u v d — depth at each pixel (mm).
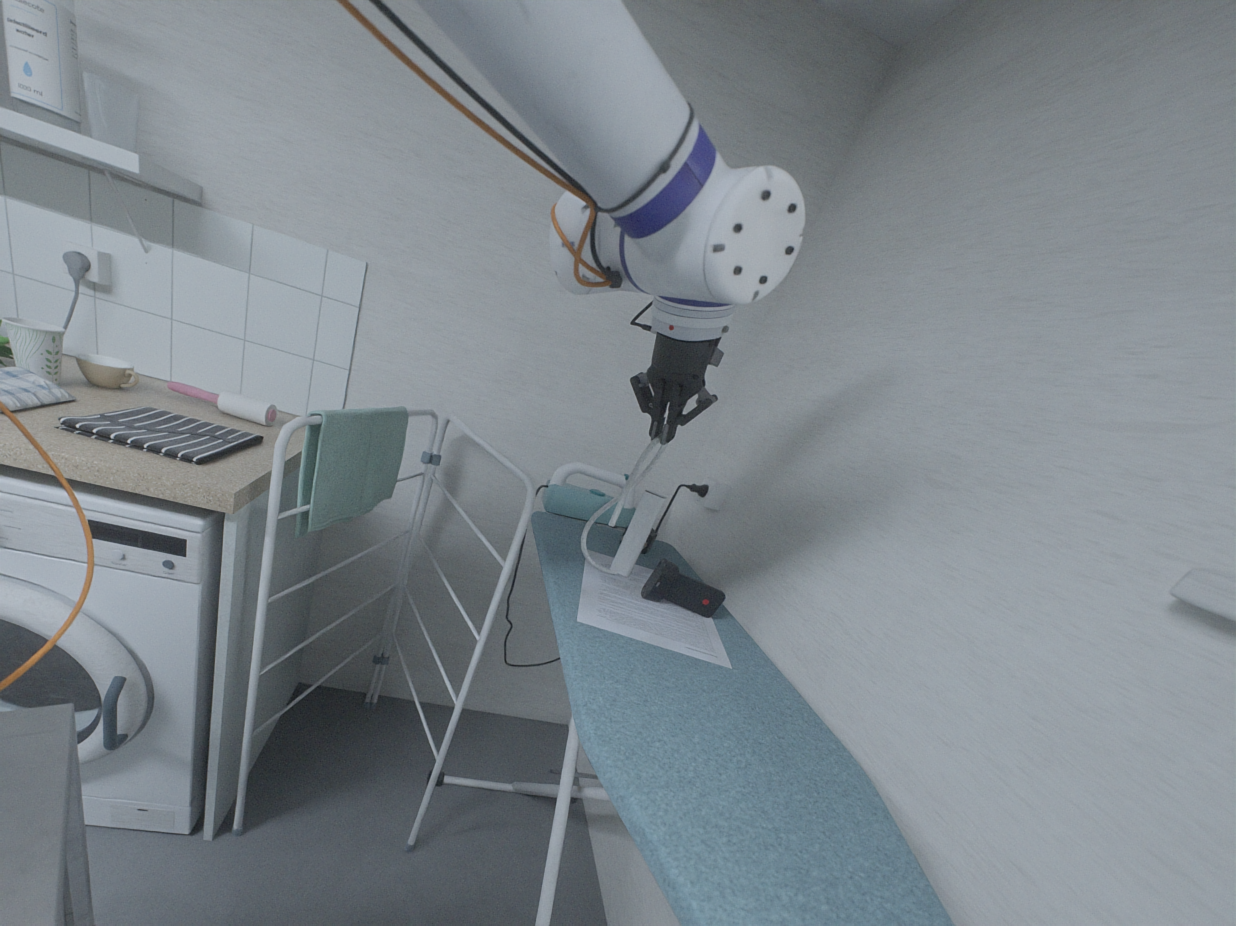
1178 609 460
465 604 1615
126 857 1093
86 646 851
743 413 1276
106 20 945
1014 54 782
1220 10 546
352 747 1526
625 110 346
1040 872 504
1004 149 756
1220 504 452
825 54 1054
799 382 1088
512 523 1496
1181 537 470
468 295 1207
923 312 821
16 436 736
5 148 1011
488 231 1150
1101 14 669
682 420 753
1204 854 410
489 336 1253
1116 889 452
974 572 639
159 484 759
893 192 961
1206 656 437
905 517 754
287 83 1006
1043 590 563
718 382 1353
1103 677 497
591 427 1381
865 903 441
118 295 1142
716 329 643
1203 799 418
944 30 943
